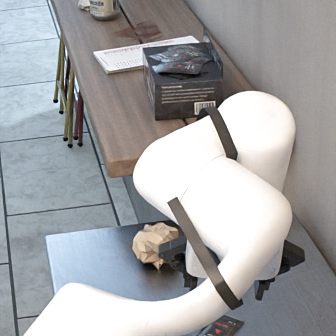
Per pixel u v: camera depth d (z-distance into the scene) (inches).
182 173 27.93
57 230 120.42
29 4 214.57
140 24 71.56
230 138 28.64
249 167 29.16
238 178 27.38
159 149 28.66
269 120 28.97
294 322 41.60
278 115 29.09
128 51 65.38
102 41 68.81
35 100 161.33
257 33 56.52
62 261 48.48
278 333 41.01
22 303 106.20
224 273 26.20
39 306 105.33
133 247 47.15
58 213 124.45
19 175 135.81
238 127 28.92
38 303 105.89
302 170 50.75
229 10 62.64
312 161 48.84
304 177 50.53
